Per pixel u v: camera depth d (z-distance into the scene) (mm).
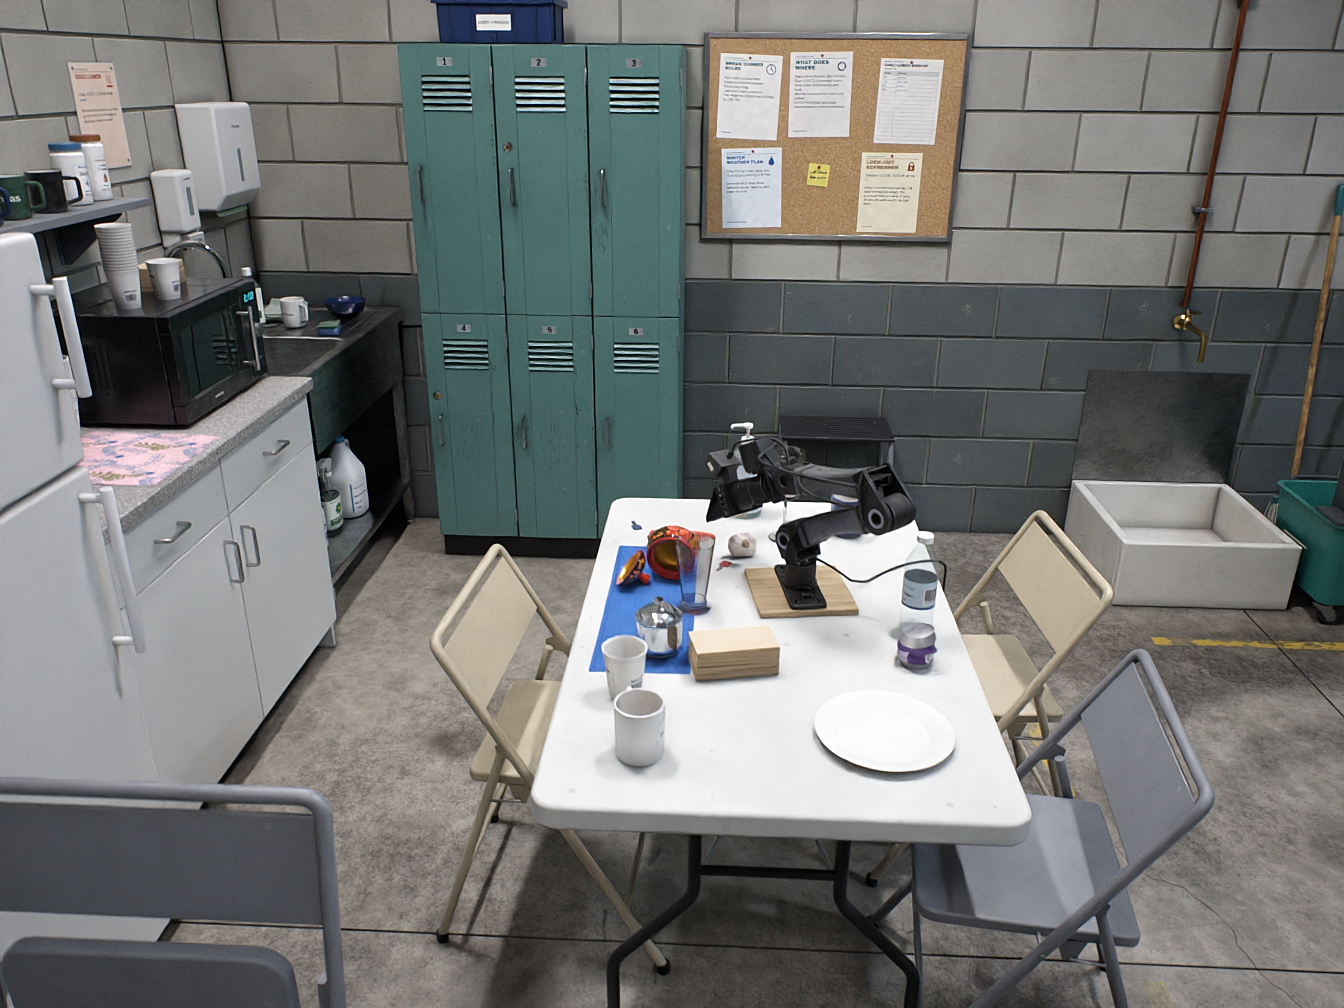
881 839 1541
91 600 1933
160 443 2511
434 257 3564
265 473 2808
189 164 3443
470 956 2219
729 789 1588
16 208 2414
